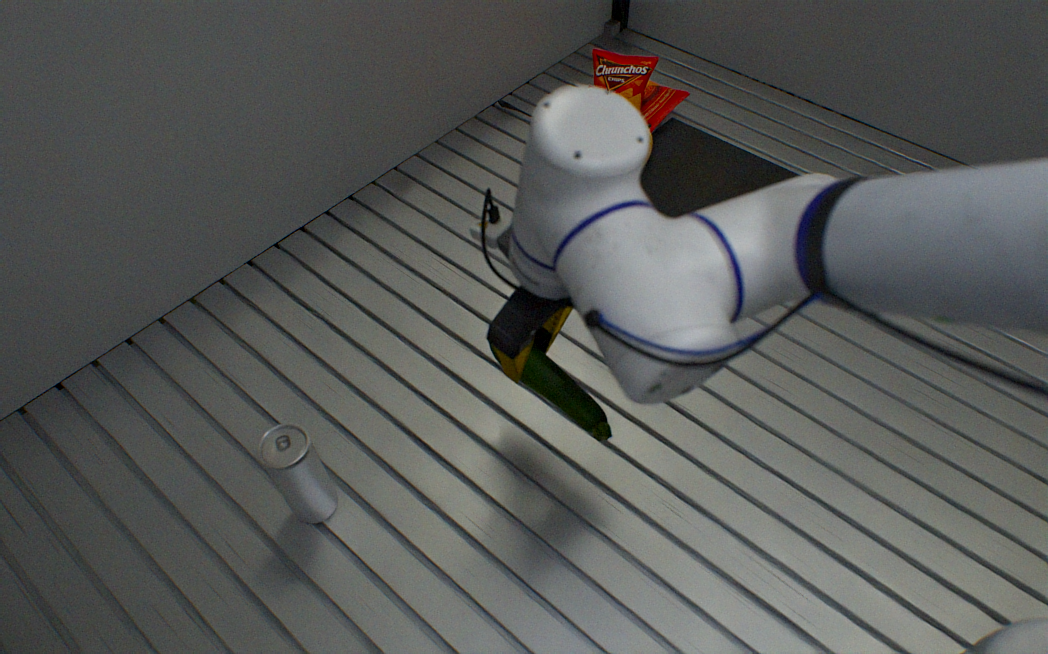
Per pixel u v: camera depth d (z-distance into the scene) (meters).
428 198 1.330
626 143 0.562
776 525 0.921
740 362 1.087
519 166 1.390
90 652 0.825
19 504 0.942
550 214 0.590
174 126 1.003
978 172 0.418
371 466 0.977
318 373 1.076
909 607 0.864
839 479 0.962
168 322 1.142
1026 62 1.222
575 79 1.584
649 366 0.522
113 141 0.948
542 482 0.961
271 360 1.092
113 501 0.945
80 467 0.977
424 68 1.317
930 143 1.414
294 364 1.087
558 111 0.569
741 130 1.463
